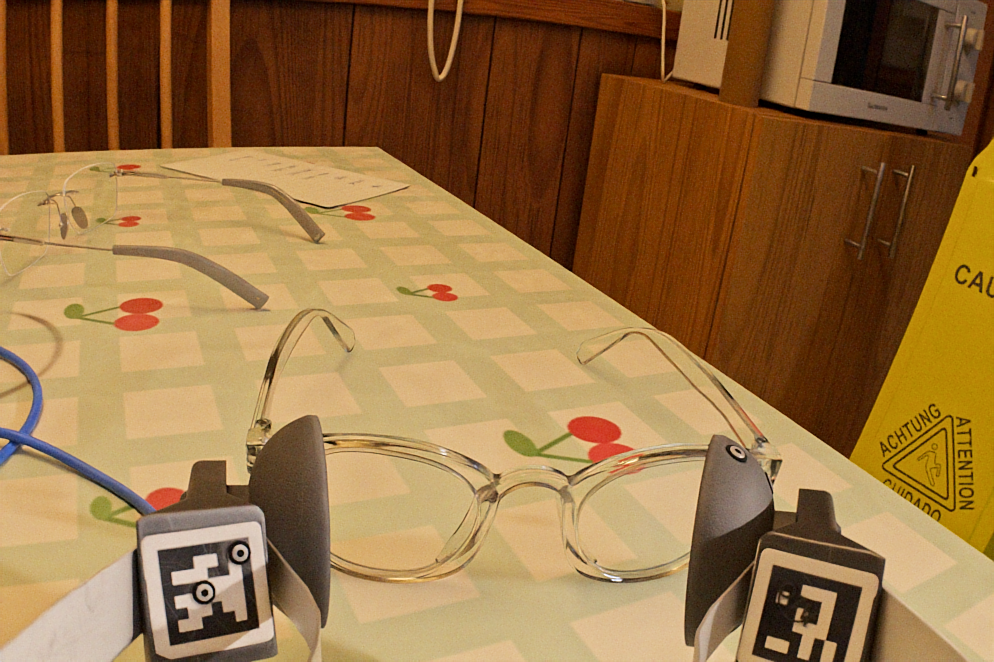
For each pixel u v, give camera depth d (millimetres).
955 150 1336
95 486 213
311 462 128
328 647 173
